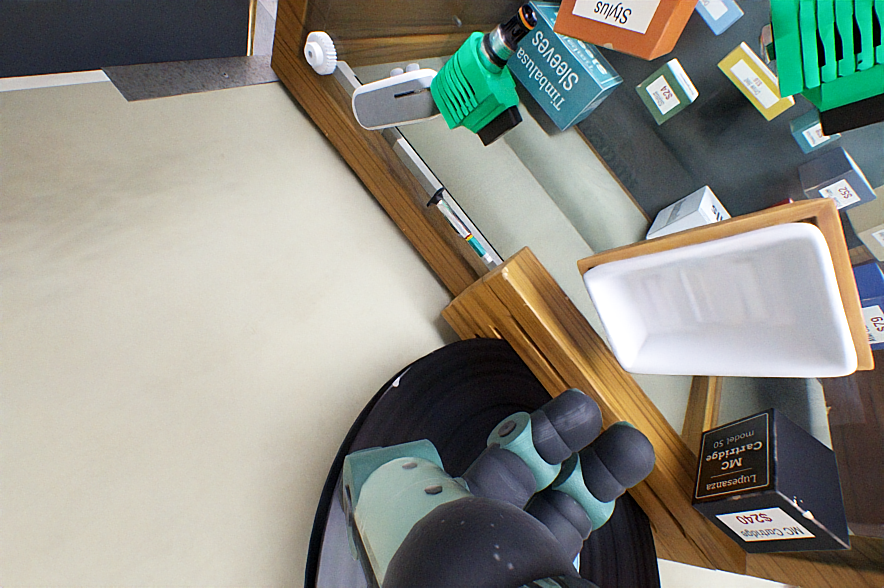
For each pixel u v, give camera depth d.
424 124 0.482
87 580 0.198
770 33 0.150
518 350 0.309
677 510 0.289
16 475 0.200
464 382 0.271
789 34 0.140
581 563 0.259
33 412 0.212
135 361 0.246
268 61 0.414
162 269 0.276
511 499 0.068
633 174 0.711
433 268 0.401
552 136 0.668
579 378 0.282
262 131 0.373
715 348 0.218
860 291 0.360
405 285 0.388
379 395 0.258
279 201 0.351
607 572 0.268
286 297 0.317
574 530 0.072
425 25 0.554
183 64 0.356
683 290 0.225
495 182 0.512
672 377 0.546
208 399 0.258
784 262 0.182
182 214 0.300
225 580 0.225
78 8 0.288
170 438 0.239
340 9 0.420
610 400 0.280
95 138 0.289
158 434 0.237
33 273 0.237
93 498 0.211
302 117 0.409
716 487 0.242
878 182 0.519
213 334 0.276
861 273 0.378
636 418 0.288
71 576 0.195
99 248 0.261
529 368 0.313
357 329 0.339
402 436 0.228
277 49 0.377
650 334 0.252
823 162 0.516
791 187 0.579
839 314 0.163
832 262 0.165
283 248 0.334
